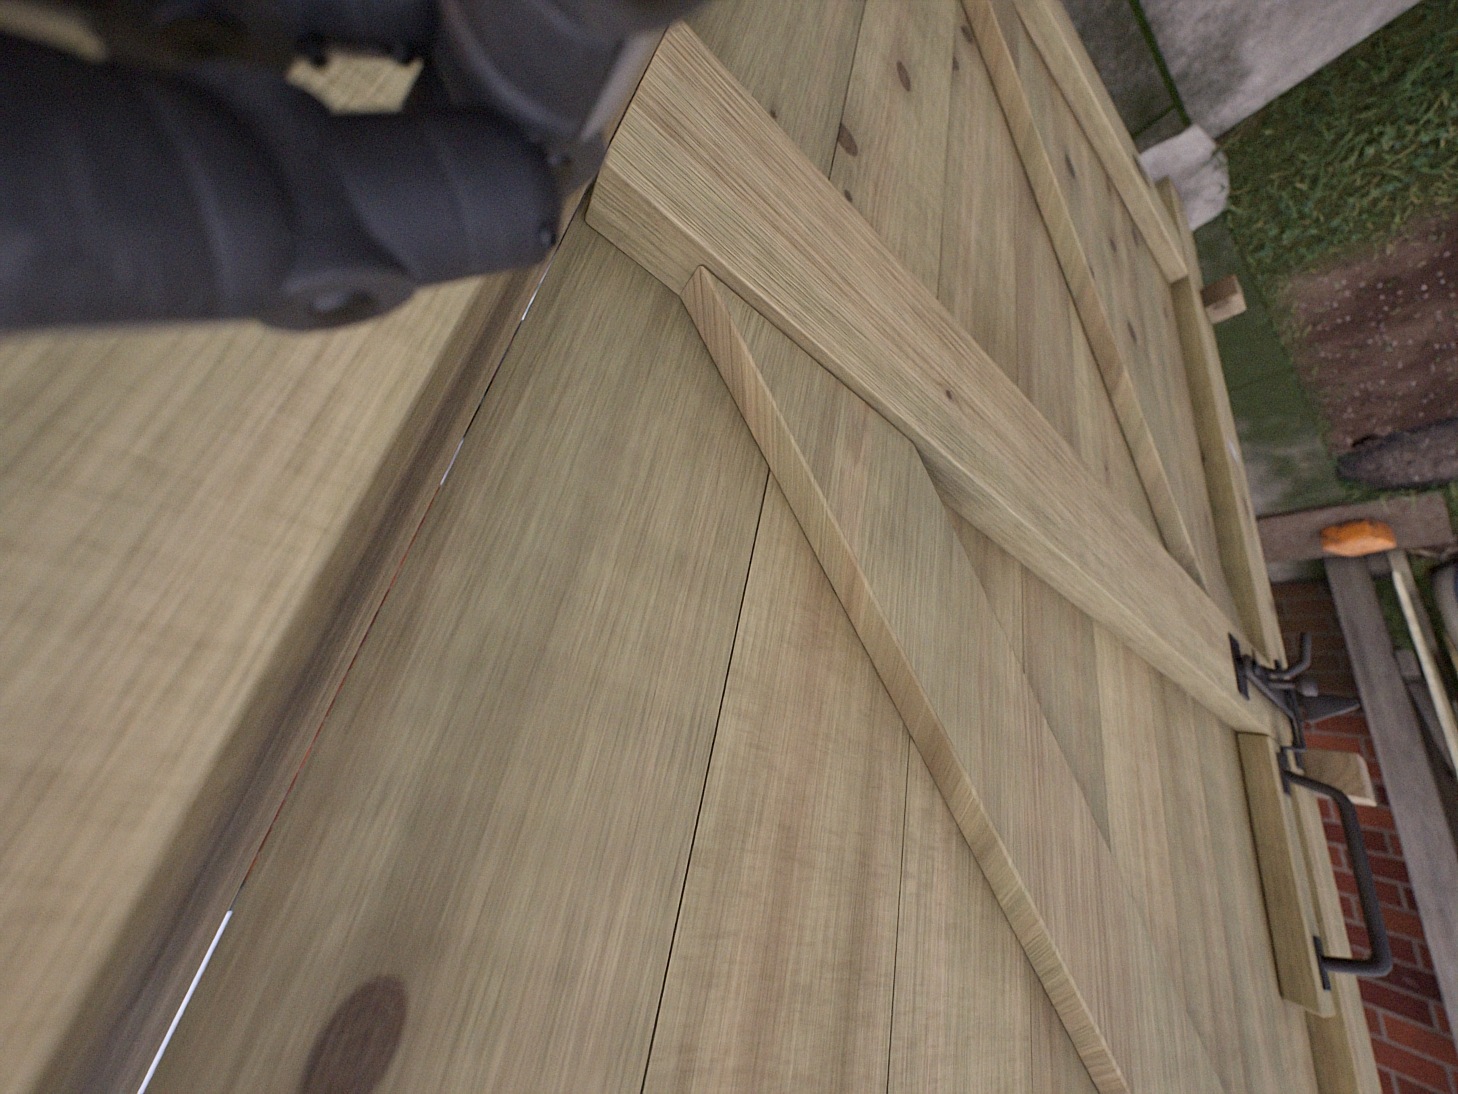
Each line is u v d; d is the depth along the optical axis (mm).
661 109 176
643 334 185
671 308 196
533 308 162
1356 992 505
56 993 70
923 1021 197
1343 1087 453
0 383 78
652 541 170
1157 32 793
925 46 413
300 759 153
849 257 229
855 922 187
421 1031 111
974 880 233
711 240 178
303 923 104
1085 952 237
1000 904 238
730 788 168
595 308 175
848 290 223
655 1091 136
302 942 103
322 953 104
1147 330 685
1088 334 509
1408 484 1441
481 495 141
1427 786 1475
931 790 228
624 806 147
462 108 52
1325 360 1189
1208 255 1054
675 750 159
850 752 203
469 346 143
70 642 77
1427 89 761
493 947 122
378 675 119
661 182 169
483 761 128
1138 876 332
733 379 198
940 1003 204
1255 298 1105
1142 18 785
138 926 80
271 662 91
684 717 164
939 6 454
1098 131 694
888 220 315
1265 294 1094
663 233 175
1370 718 1608
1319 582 1970
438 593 130
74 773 74
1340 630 1877
